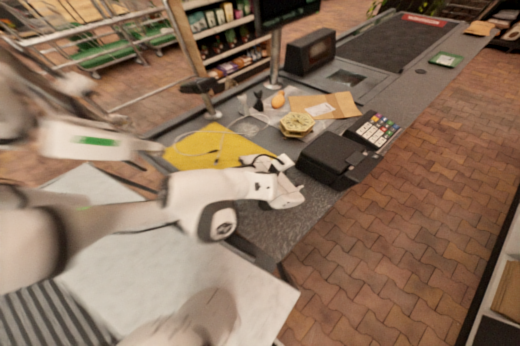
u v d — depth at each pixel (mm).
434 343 963
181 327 222
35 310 1064
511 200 1394
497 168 1555
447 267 1155
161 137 704
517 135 1757
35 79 1106
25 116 191
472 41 1079
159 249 567
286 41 2944
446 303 1055
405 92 818
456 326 999
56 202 561
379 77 889
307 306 1057
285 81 900
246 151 658
